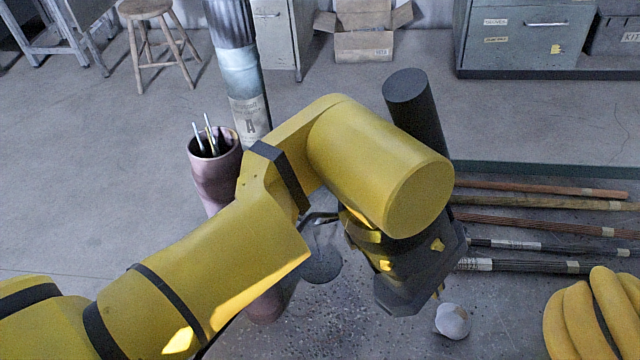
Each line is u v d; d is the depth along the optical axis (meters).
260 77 0.697
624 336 0.535
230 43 0.634
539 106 2.281
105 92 2.692
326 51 2.841
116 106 2.578
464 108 2.319
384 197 0.286
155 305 0.275
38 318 0.252
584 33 2.184
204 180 0.460
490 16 2.171
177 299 0.275
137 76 2.584
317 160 0.342
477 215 0.768
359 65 2.693
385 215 0.290
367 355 0.625
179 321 0.277
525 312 0.653
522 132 2.152
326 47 2.876
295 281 0.719
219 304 0.289
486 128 2.194
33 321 0.249
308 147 0.348
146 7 2.405
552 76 2.413
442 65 2.621
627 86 2.338
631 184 0.809
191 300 0.281
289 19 2.299
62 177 2.177
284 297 0.700
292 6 2.266
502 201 0.787
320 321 0.667
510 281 0.690
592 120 2.173
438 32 2.898
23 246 1.887
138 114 2.505
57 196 2.085
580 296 0.592
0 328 0.238
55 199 2.072
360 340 0.641
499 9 2.142
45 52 2.859
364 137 0.312
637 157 1.978
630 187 0.804
